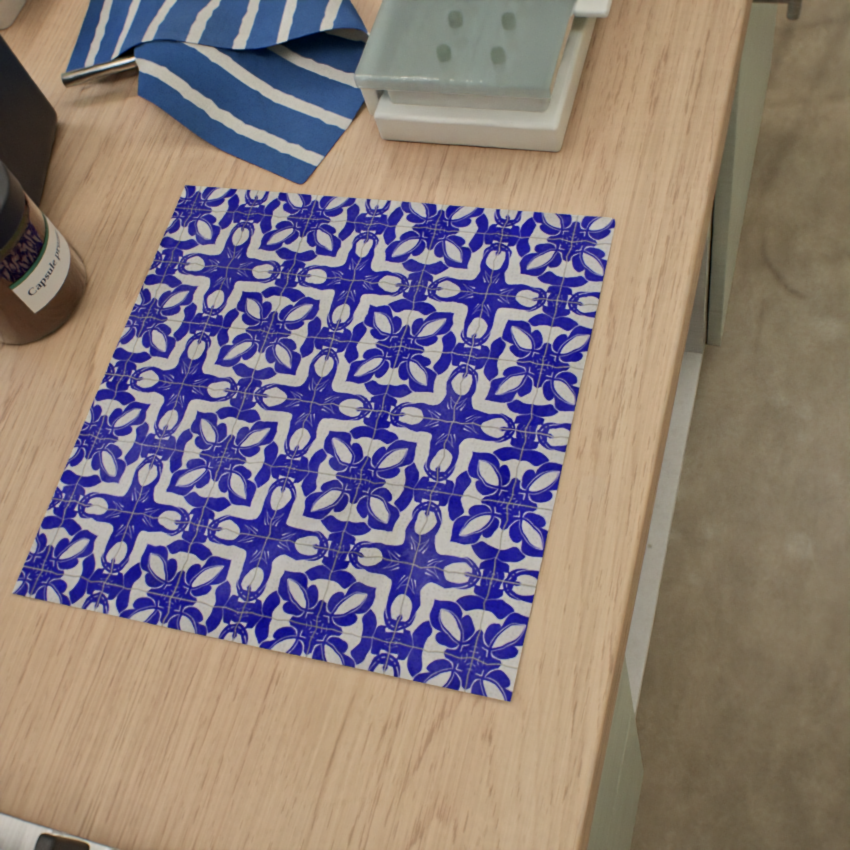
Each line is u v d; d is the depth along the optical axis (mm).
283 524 529
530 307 557
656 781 1266
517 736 460
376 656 488
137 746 494
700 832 1231
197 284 611
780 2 933
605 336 540
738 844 1217
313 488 535
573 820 440
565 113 595
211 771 482
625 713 809
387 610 497
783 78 1699
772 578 1345
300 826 462
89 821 483
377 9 685
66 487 567
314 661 495
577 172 591
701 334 1336
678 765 1268
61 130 696
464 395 541
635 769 1025
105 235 646
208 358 586
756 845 1212
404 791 460
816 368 1462
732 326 1518
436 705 474
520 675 472
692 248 553
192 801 477
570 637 475
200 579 525
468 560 500
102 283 629
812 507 1375
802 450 1413
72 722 507
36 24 752
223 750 485
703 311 1289
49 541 554
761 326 1508
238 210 630
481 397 538
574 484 507
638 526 492
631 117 601
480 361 548
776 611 1325
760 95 1404
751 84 1161
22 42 746
